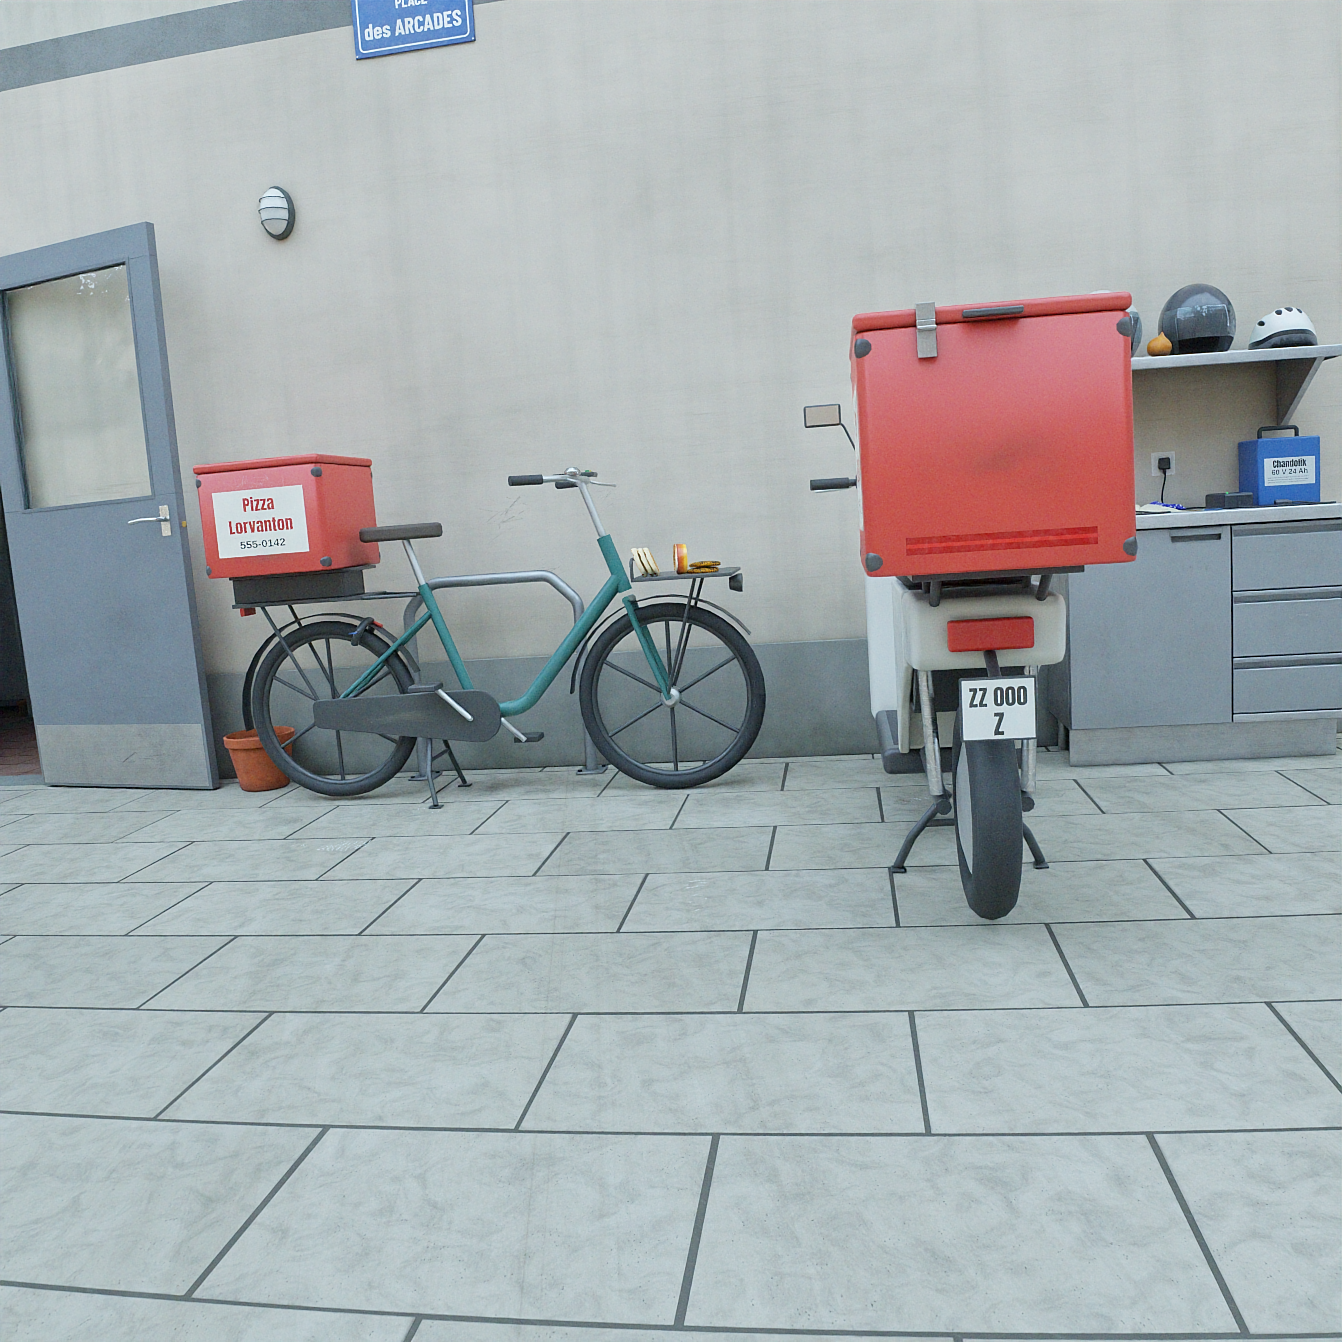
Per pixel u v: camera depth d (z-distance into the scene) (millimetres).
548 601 4145
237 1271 1365
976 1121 1595
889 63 3699
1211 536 3422
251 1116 1755
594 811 3523
